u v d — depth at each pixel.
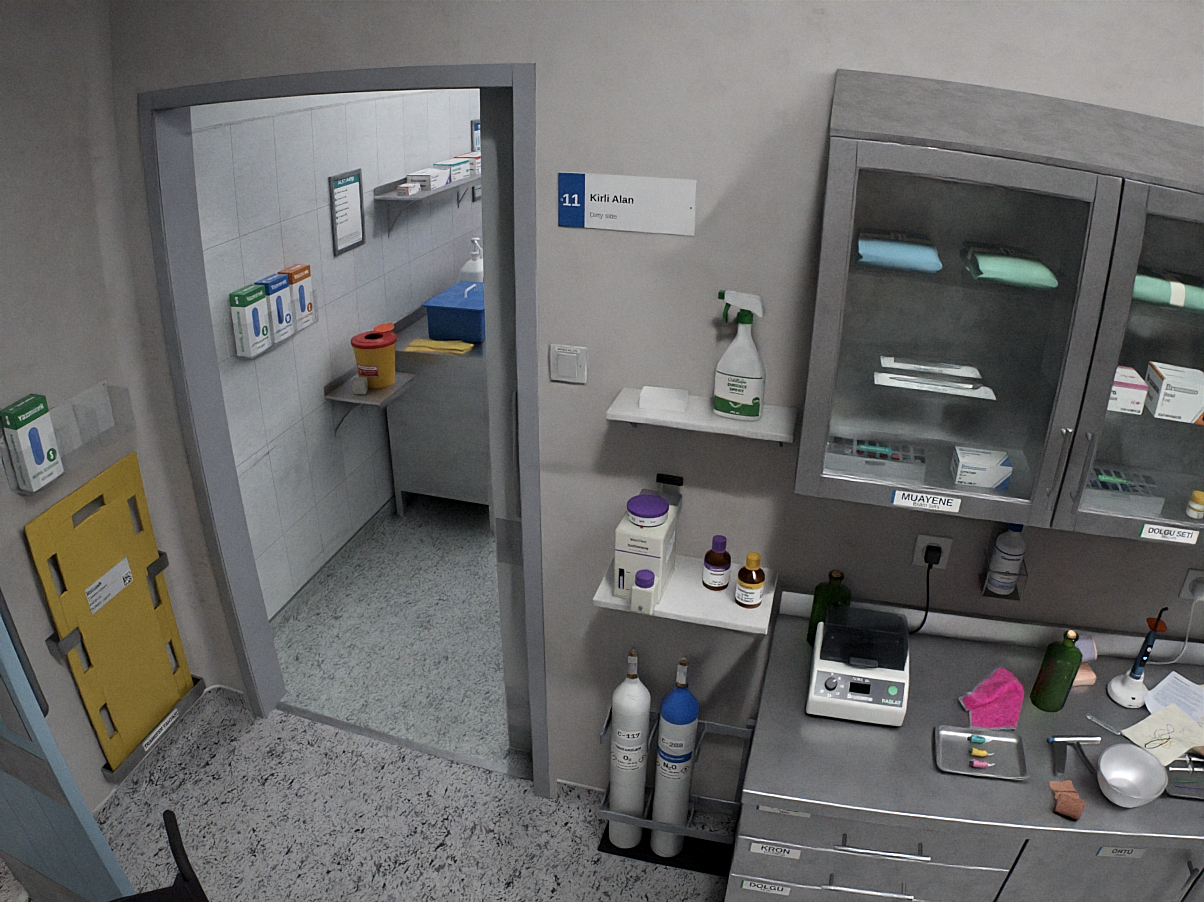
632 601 1.873
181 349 2.282
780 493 1.977
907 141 1.286
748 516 2.025
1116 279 1.275
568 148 1.766
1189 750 1.560
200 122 2.450
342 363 3.582
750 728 2.264
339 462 3.667
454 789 2.664
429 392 3.843
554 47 1.678
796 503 1.977
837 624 1.784
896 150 1.297
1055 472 1.407
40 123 1.820
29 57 1.726
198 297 2.319
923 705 1.779
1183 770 1.520
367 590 3.657
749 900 1.775
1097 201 1.233
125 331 2.290
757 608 1.922
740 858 1.717
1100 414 1.377
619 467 2.061
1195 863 1.426
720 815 2.482
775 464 1.950
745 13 1.552
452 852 2.426
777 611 2.103
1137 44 1.354
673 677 2.294
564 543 2.199
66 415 2.108
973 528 1.882
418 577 3.762
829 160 1.334
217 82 1.893
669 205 1.760
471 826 2.525
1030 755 1.618
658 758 2.268
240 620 2.714
